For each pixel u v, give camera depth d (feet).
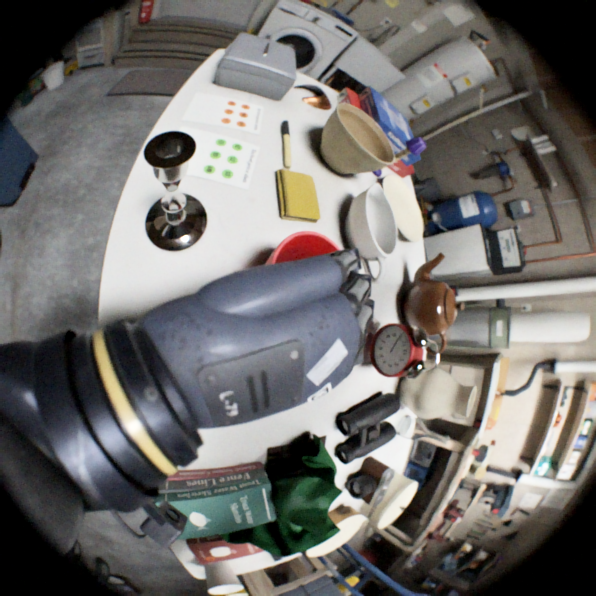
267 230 0.946
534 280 3.213
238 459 0.791
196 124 0.741
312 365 0.258
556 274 2.476
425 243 5.401
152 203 0.668
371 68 2.612
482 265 3.803
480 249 3.805
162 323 0.176
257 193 0.925
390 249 1.101
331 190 1.179
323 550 0.832
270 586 0.850
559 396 1.723
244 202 0.889
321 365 0.267
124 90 1.657
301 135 1.092
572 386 1.543
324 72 3.889
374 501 0.967
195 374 0.178
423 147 1.009
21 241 1.033
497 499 1.896
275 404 0.243
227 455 0.767
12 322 0.936
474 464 3.143
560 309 2.354
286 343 0.228
